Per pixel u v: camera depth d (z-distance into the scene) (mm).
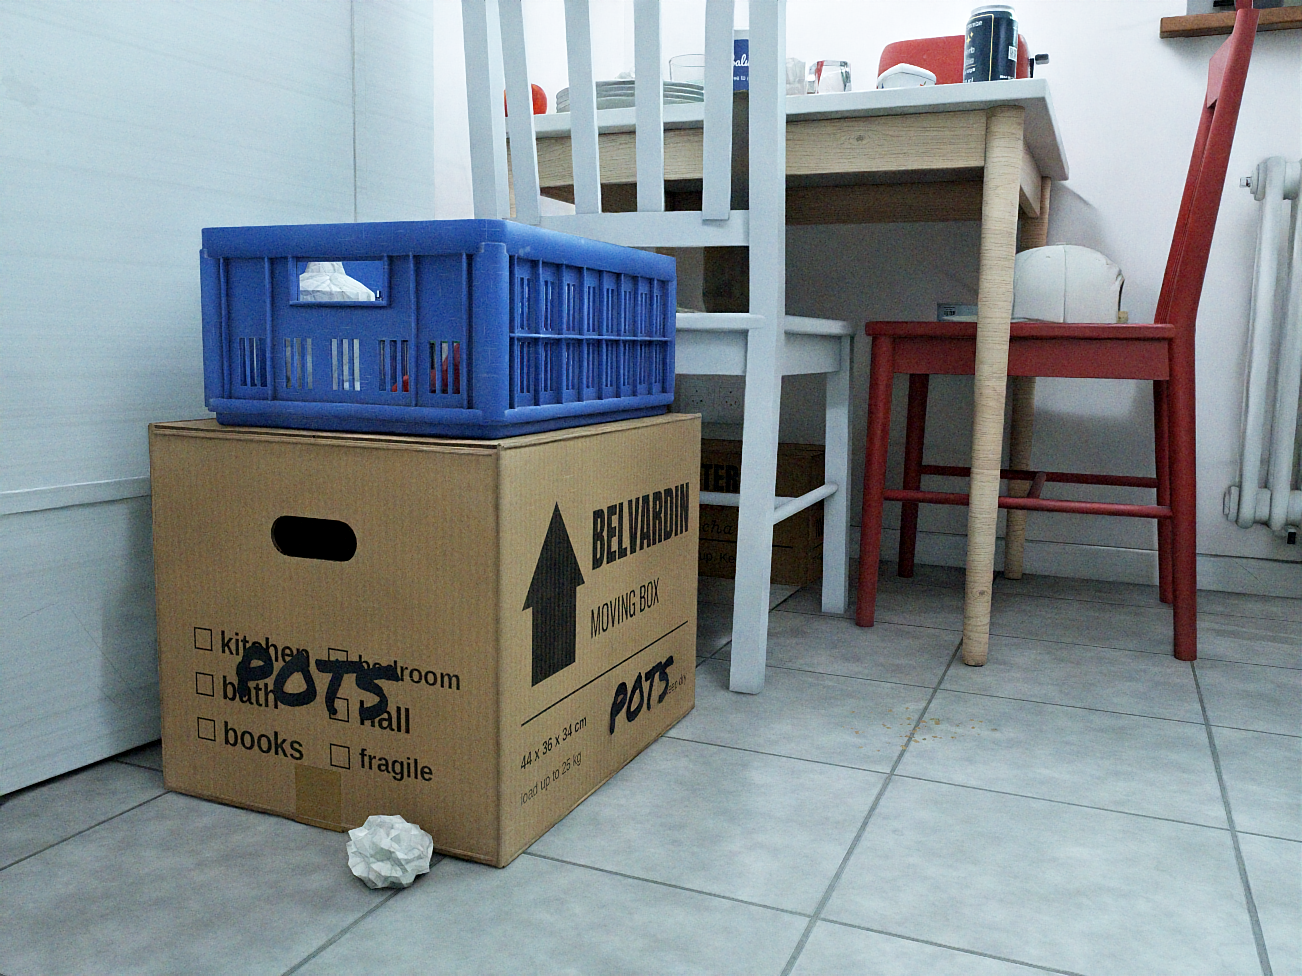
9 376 950
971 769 1095
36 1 945
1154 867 892
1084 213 1954
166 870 860
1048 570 2036
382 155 1339
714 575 1975
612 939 772
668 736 1174
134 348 1057
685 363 1352
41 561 989
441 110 1680
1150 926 800
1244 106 1838
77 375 1007
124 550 1064
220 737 973
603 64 2180
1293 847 932
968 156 1382
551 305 942
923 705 1289
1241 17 1382
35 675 992
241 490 931
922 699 1311
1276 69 1814
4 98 928
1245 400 1814
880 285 2110
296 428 936
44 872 853
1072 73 1936
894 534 2142
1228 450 1907
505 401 860
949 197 1966
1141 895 846
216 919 789
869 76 2073
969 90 1334
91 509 1029
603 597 1016
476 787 869
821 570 1989
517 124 1365
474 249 840
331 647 911
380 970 729
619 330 1062
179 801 988
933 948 767
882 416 1600
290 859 882
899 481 2138
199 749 985
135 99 1037
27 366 964
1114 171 1927
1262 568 1896
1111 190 1933
